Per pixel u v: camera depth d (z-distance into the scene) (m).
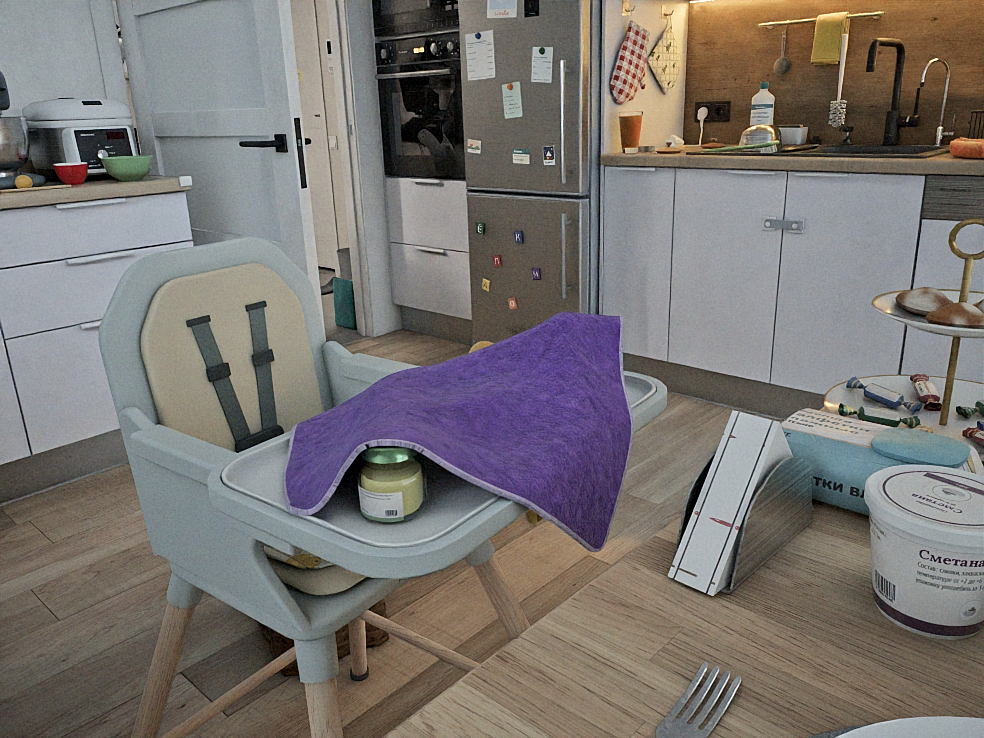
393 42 3.500
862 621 0.518
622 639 0.509
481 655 1.627
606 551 1.987
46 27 2.635
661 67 3.022
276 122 2.292
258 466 0.781
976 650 0.488
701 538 0.566
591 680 0.474
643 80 2.925
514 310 3.267
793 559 0.590
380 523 0.665
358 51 3.543
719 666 0.482
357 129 3.621
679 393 3.016
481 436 0.739
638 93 2.994
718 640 0.505
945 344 2.283
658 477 2.368
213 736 1.439
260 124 2.356
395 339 3.887
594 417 0.794
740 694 0.459
